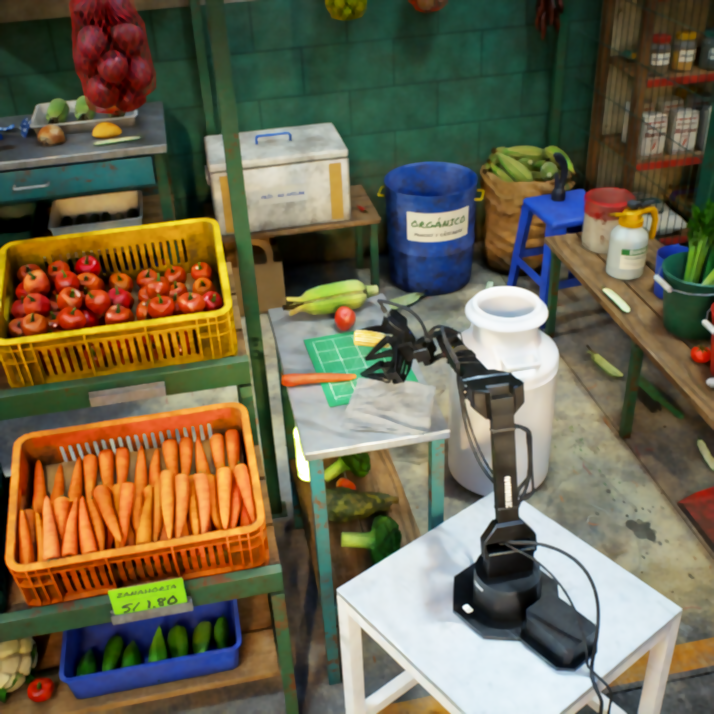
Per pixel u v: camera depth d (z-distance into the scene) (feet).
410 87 13.037
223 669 7.025
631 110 12.497
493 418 5.225
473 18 12.697
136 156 10.755
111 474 6.605
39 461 6.672
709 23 13.340
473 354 5.909
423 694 7.446
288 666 6.864
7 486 6.747
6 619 6.000
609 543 8.794
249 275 7.849
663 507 9.185
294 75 12.613
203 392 11.309
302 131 12.430
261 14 12.100
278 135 12.335
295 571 8.672
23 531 6.020
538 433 9.006
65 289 6.625
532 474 5.425
